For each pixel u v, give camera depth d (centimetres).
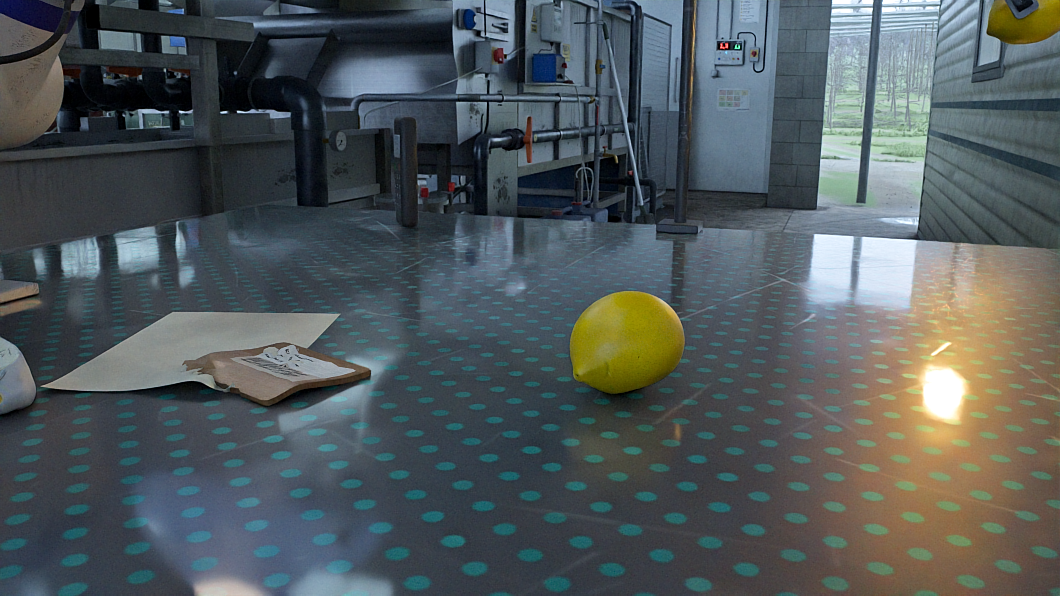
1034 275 94.1
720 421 49.8
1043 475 42.5
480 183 369.6
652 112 713.3
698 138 927.5
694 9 116.2
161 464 43.0
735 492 40.7
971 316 75.2
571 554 35.0
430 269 93.5
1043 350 64.7
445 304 77.6
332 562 34.1
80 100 301.5
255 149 293.3
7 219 205.2
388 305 77.0
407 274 90.7
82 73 274.4
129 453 44.2
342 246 107.5
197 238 112.8
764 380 57.3
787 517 38.2
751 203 819.9
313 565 33.9
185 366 57.1
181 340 65.0
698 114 922.0
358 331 68.3
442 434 47.5
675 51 905.0
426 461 43.9
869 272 94.5
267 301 78.1
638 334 51.4
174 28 235.4
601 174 689.9
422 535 36.4
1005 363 61.4
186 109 284.2
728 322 72.3
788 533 36.8
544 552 35.1
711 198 857.8
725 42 888.3
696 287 85.8
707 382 56.8
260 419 49.3
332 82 466.2
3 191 203.4
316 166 295.5
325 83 467.8
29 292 78.8
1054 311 77.3
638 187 579.9
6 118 84.7
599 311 52.8
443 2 402.7
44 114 91.4
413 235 116.7
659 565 34.2
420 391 54.5
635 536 36.5
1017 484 41.5
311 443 46.0
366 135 361.3
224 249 104.7
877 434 48.0
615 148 623.9
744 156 915.2
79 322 70.0
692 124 926.5
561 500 39.8
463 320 72.1
